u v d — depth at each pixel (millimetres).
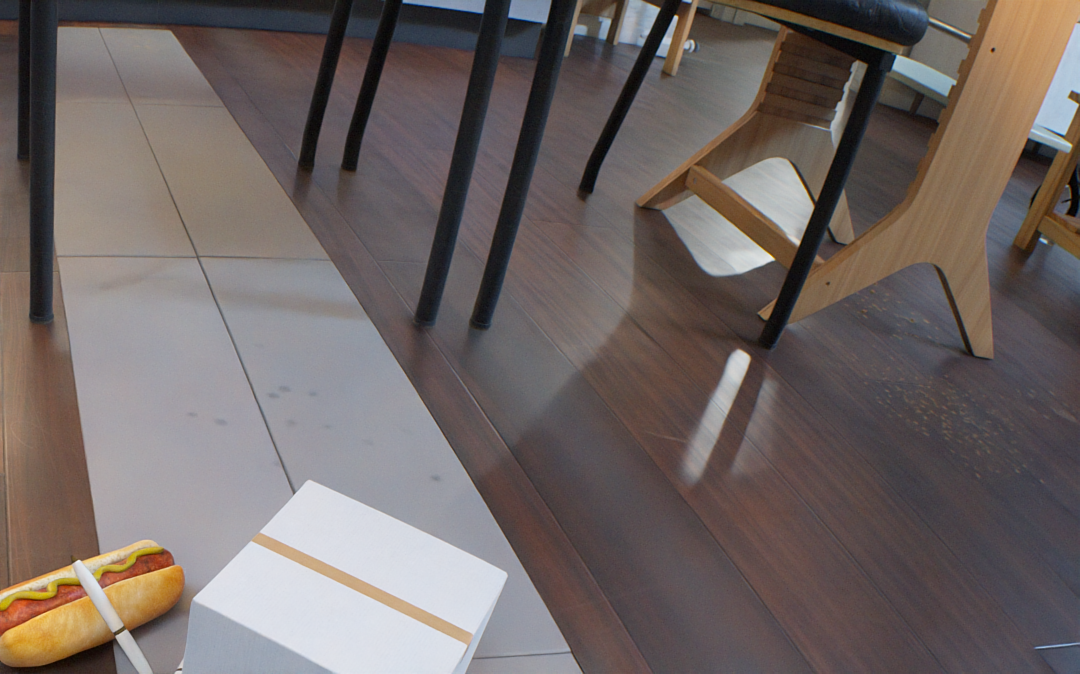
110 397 911
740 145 1395
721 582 778
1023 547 871
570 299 1167
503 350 1043
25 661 635
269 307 1069
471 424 923
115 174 1352
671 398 1005
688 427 962
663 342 1107
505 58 2277
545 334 1084
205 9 2172
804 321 1222
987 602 794
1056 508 942
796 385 1069
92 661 667
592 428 940
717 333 1148
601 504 845
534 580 760
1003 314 1415
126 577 673
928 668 719
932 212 1068
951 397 1115
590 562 783
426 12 2219
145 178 1348
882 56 861
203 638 582
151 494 806
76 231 1190
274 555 602
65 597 652
